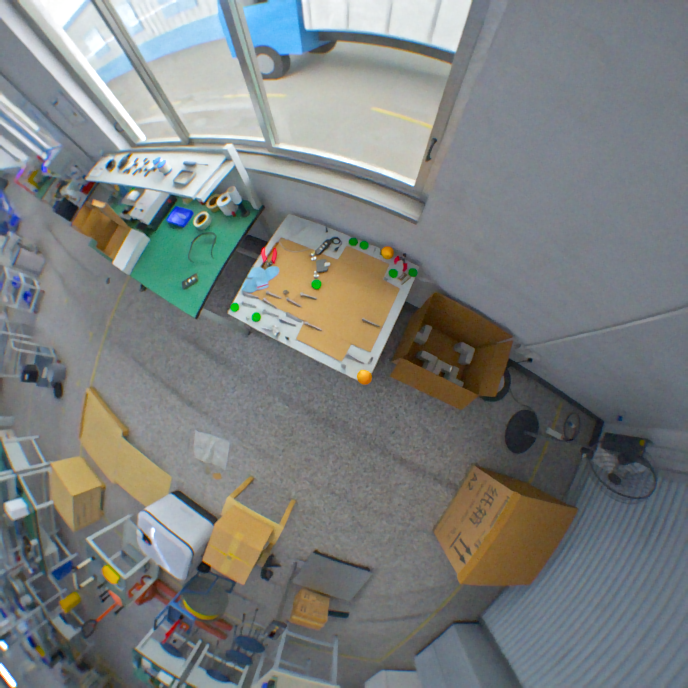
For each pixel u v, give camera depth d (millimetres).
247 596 1536
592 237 463
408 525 1711
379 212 979
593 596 639
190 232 1182
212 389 1847
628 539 714
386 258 1180
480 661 824
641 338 586
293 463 1781
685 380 464
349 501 1743
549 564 1303
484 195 616
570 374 1357
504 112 321
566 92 184
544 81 193
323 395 1857
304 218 1294
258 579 1587
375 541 1687
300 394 1855
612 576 621
